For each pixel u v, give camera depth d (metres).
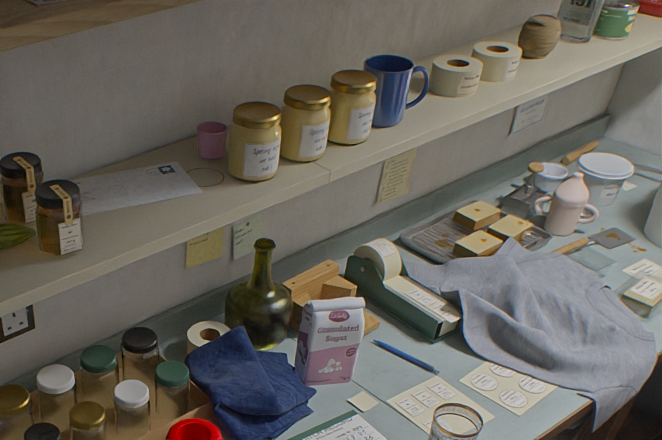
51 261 1.092
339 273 1.768
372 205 1.802
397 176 1.791
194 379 1.461
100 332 1.509
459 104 1.442
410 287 1.636
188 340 1.538
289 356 1.561
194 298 1.616
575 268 1.680
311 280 1.596
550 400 1.452
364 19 1.466
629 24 1.644
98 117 1.243
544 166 2.030
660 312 1.637
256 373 1.435
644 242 1.832
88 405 1.336
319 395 1.476
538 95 1.507
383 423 1.418
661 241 1.804
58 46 1.138
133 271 1.472
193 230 1.158
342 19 1.433
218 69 1.330
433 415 1.294
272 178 1.252
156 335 1.450
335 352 1.442
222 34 1.295
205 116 1.369
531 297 1.563
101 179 1.258
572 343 1.557
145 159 1.311
